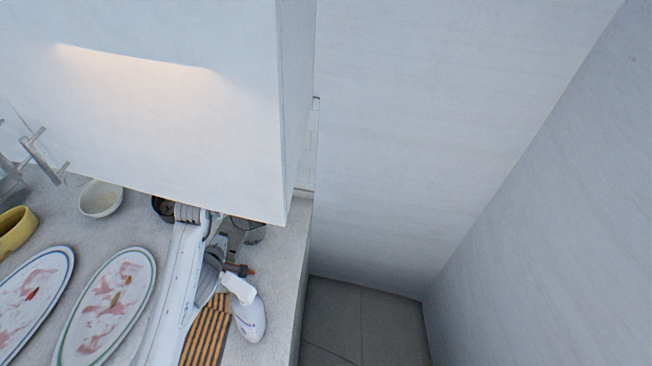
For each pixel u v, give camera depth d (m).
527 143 0.903
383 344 1.566
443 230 1.242
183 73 0.471
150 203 1.212
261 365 0.899
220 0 0.387
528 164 0.890
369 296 1.681
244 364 0.901
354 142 1.034
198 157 0.591
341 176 1.150
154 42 0.448
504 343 0.996
